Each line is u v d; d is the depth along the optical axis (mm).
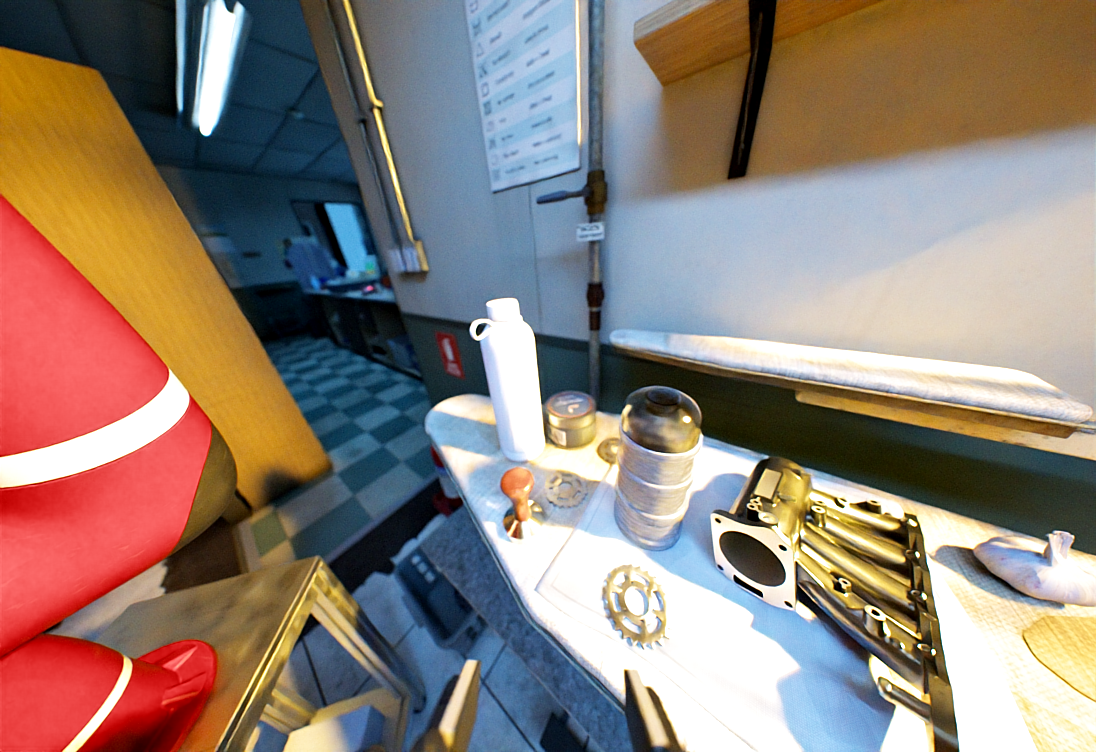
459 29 597
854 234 378
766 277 453
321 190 5230
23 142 861
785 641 242
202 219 4175
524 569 315
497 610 523
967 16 277
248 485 1459
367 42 772
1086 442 273
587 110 512
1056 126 272
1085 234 285
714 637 248
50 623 207
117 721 291
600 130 466
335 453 1905
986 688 209
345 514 1438
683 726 206
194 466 244
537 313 795
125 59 1940
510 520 354
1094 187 273
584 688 422
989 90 285
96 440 182
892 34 304
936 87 301
